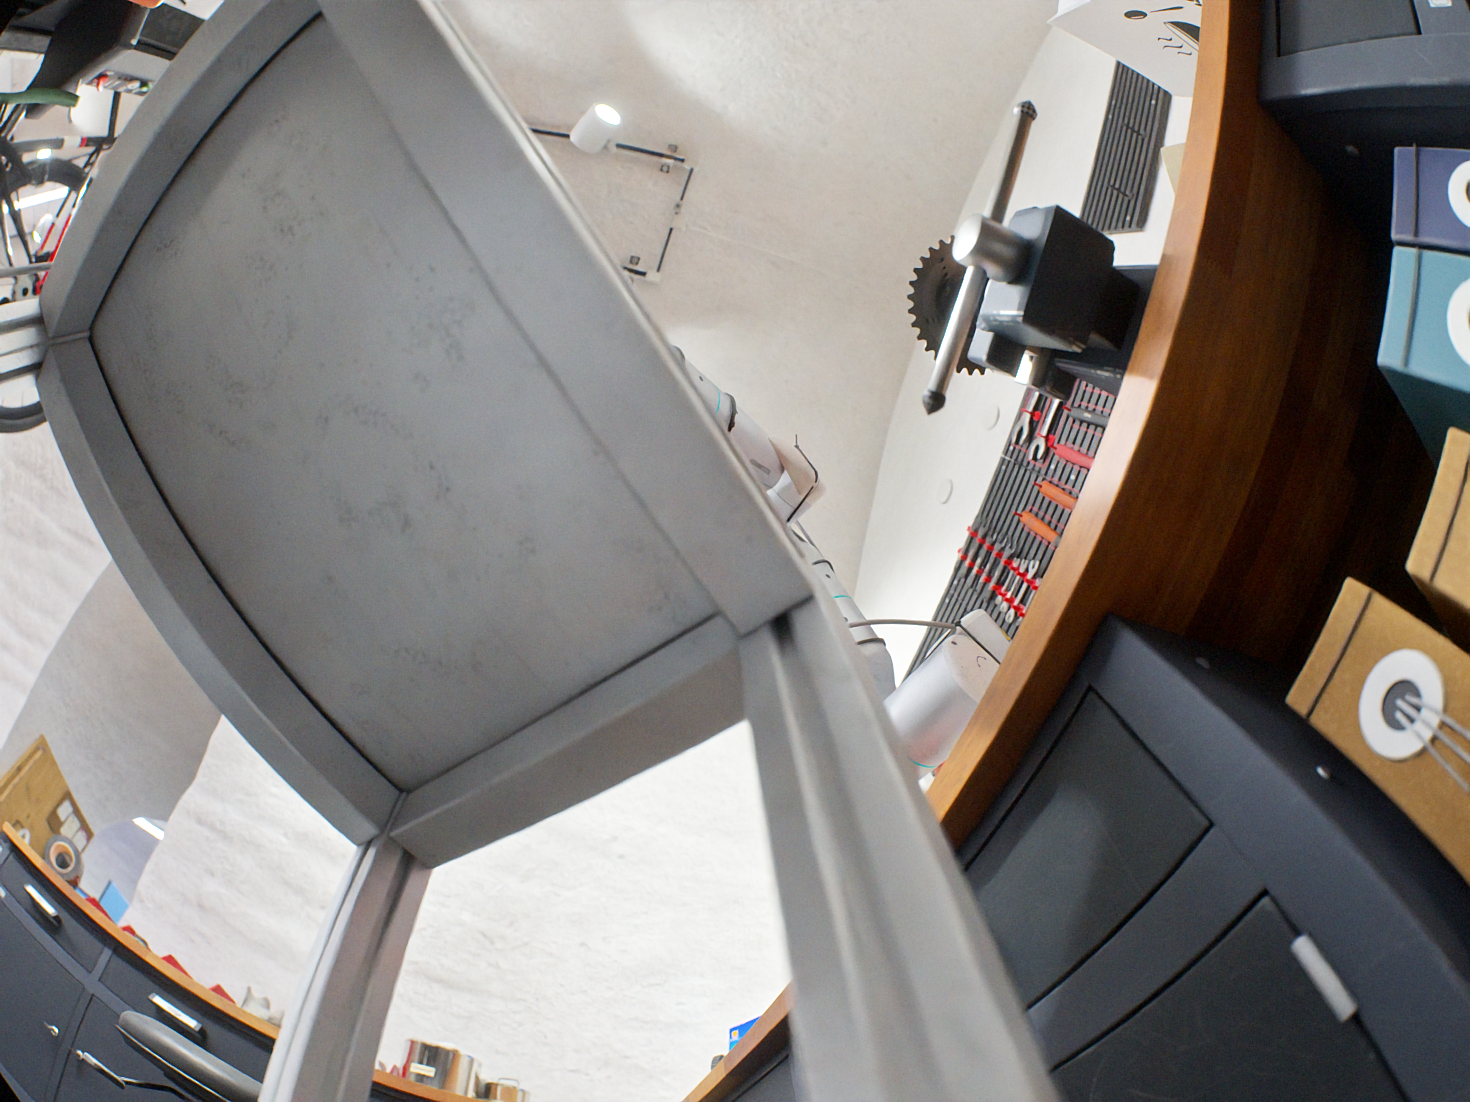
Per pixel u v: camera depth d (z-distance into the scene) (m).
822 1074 0.076
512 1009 1.310
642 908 1.722
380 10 0.111
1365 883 0.097
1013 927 0.275
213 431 0.195
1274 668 0.324
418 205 0.178
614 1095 1.193
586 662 0.268
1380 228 0.182
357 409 0.207
